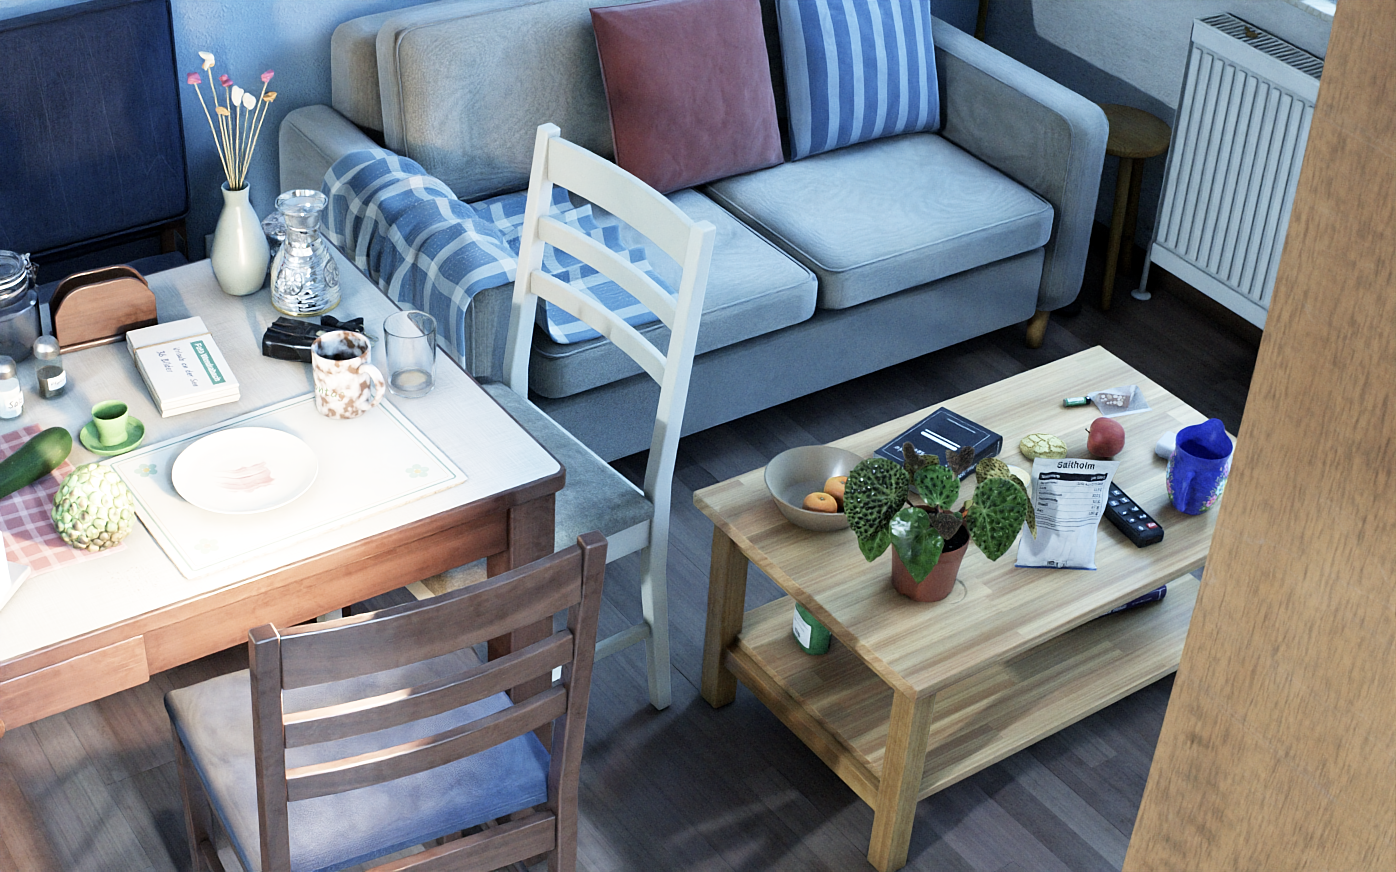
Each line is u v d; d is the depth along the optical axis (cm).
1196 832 135.3
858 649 281.1
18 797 298.4
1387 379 110.2
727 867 297.8
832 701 308.6
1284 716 124.8
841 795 312.5
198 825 266.3
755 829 305.1
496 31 367.6
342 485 249.0
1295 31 404.8
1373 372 110.9
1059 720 307.6
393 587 250.1
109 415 255.1
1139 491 315.3
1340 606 118.1
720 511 304.1
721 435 396.6
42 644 219.8
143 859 290.0
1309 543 119.0
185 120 369.0
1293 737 124.6
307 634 202.0
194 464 248.9
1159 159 450.1
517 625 215.7
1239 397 421.0
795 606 318.3
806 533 300.7
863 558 296.3
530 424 313.2
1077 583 294.0
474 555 255.8
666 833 303.2
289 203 281.0
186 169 360.3
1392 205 106.4
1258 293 418.2
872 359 395.1
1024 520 283.3
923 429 320.2
